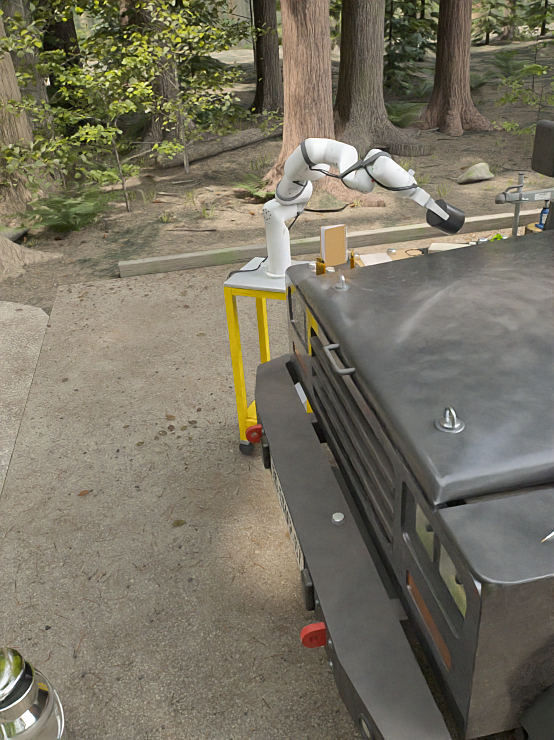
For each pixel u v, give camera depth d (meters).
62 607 2.397
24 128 6.751
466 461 1.239
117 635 2.273
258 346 4.154
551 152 2.484
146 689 2.083
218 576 2.481
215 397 3.637
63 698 2.074
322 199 6.776
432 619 1.308
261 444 2.122
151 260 5.411
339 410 1.824
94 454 3.232
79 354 4.216
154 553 2.609
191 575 2.494
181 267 5.474
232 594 2.400
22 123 6.719
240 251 5.510
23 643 2.268
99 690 2.091
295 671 2.106
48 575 2.541
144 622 2.314
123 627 2.301
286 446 2.078
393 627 1.453
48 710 1.739
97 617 2.347
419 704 1.291
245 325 4.443
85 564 2.580
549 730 1.169
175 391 3.723
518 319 1.660
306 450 2.053
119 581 2.491
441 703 1.979
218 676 2.108
